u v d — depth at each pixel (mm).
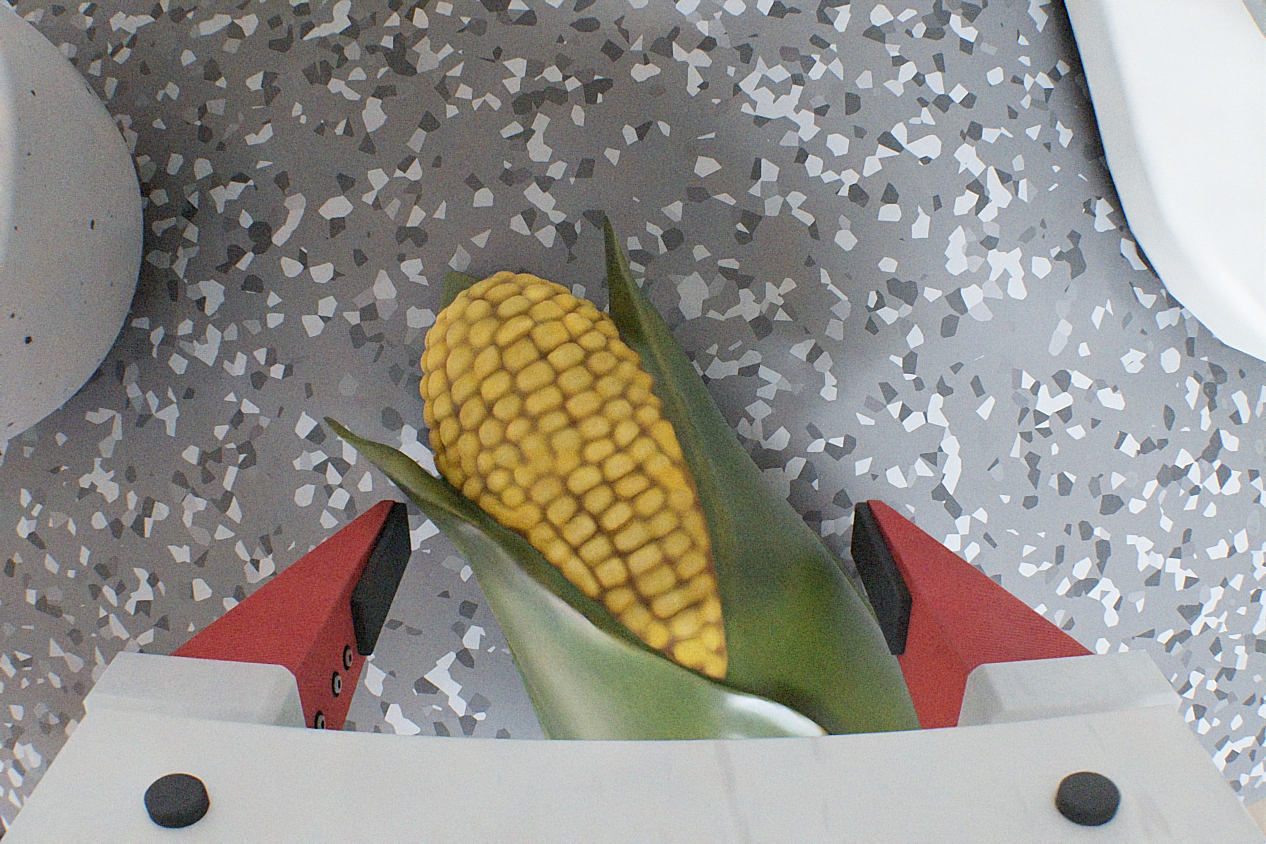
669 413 155
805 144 201
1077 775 79
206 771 81
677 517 148
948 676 119
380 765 85
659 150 200
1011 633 120
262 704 99
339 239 198
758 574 148
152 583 199
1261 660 208
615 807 81
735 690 141
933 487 204
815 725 142
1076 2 184
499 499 151
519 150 199
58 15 194
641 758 87
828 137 201
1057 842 74
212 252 197
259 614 123
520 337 154
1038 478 205
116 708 89
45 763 199
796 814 80
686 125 200
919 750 87
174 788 76
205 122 196
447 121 198
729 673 143
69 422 197
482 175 199
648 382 156
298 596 129
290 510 200
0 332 126
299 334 199
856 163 201
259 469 199
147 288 197
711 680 141
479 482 152
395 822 78
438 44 198
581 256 200
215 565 199
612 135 200
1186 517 206
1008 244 203
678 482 149
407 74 198
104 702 97
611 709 146
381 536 153
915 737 89
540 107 199
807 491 203
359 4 197
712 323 201
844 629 155
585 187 200
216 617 200
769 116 201
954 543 205
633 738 146
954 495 204
